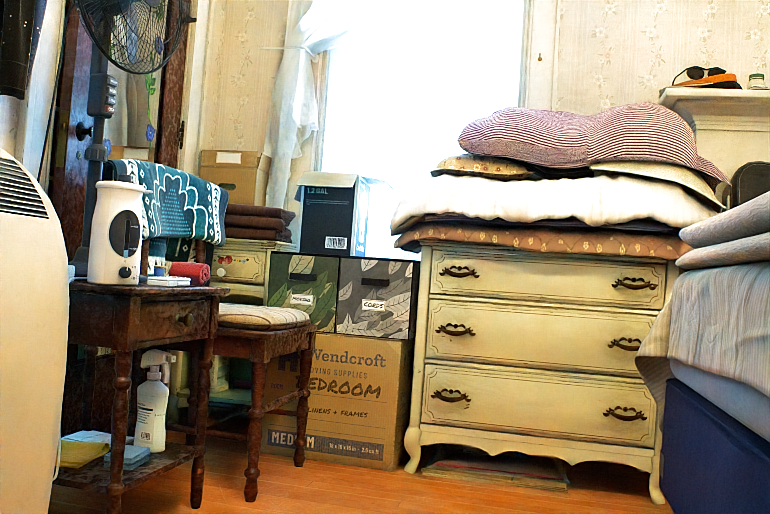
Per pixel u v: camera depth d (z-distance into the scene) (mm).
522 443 2062
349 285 2193
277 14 2798
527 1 2570
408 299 2146
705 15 2419
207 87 2746
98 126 1552
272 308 2079
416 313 2240
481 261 2102
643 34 2467
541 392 2046
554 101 2501
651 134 1994
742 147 2283
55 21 1851
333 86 2743
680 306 1402
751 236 994
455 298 2124
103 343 1363
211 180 2619
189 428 1819
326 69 2748
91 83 1550
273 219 2382
